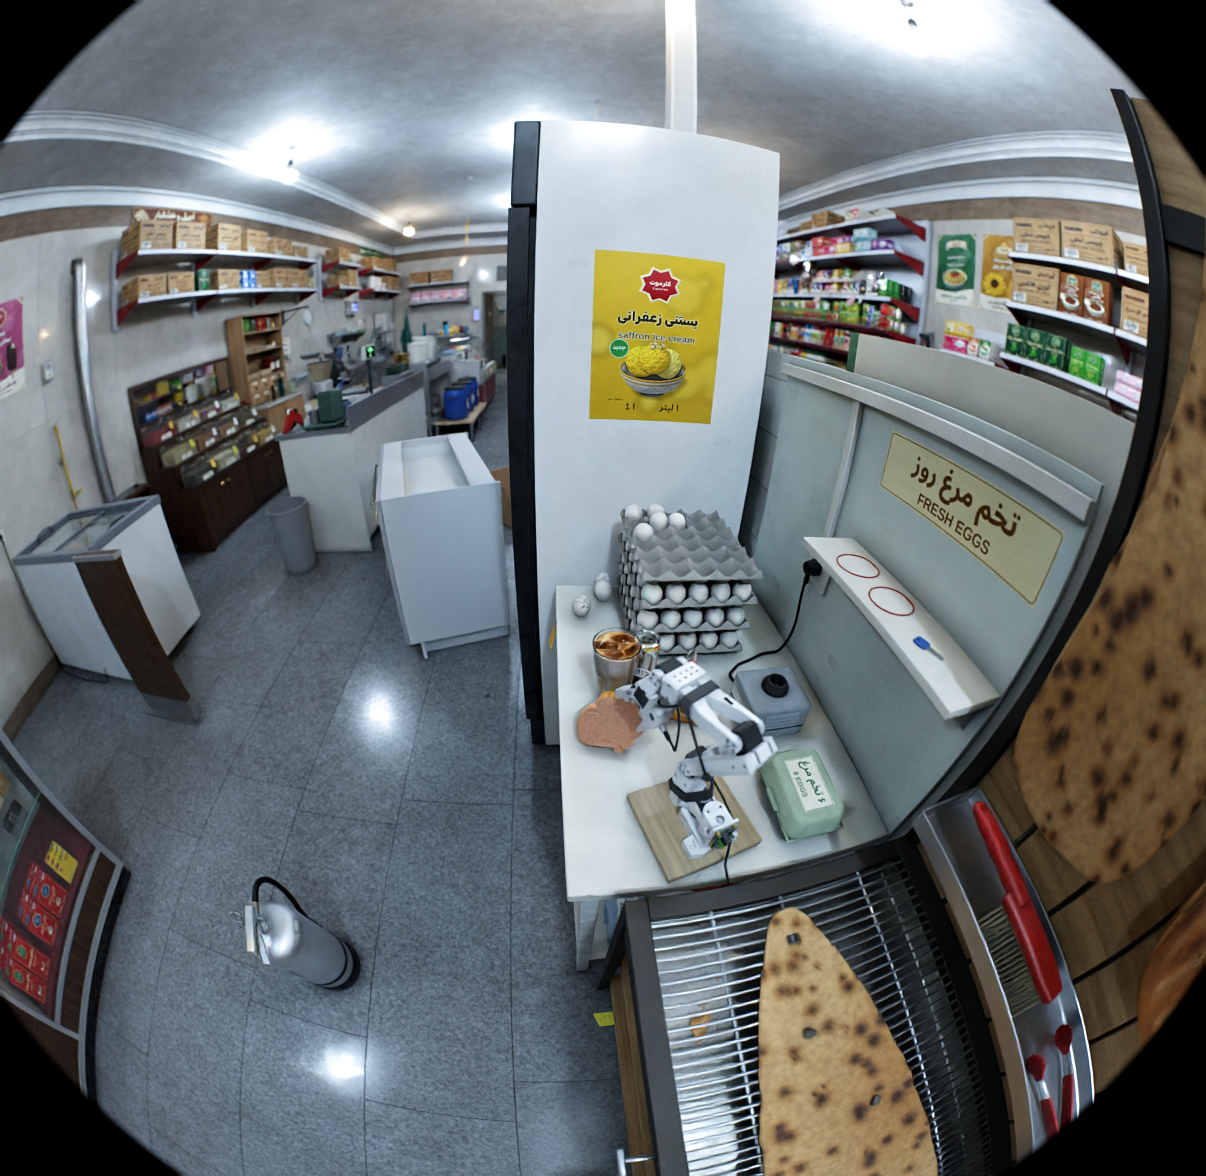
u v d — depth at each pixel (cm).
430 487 202.4
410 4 77.6
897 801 56.7
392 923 101.0
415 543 176.7
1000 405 41.0
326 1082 48.6
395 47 115.9
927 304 271.9
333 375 524.9
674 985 41.3
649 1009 34.4
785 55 120.7
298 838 118.9
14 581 107.9
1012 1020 12.5
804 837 55.8
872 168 239.3
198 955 67.5
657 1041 30.7
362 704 177.8
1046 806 24.3
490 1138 45.2
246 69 78.1
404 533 172.7
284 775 140.0
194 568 263.2
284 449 247.9
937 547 52.9
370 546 291.0
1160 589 14.8
